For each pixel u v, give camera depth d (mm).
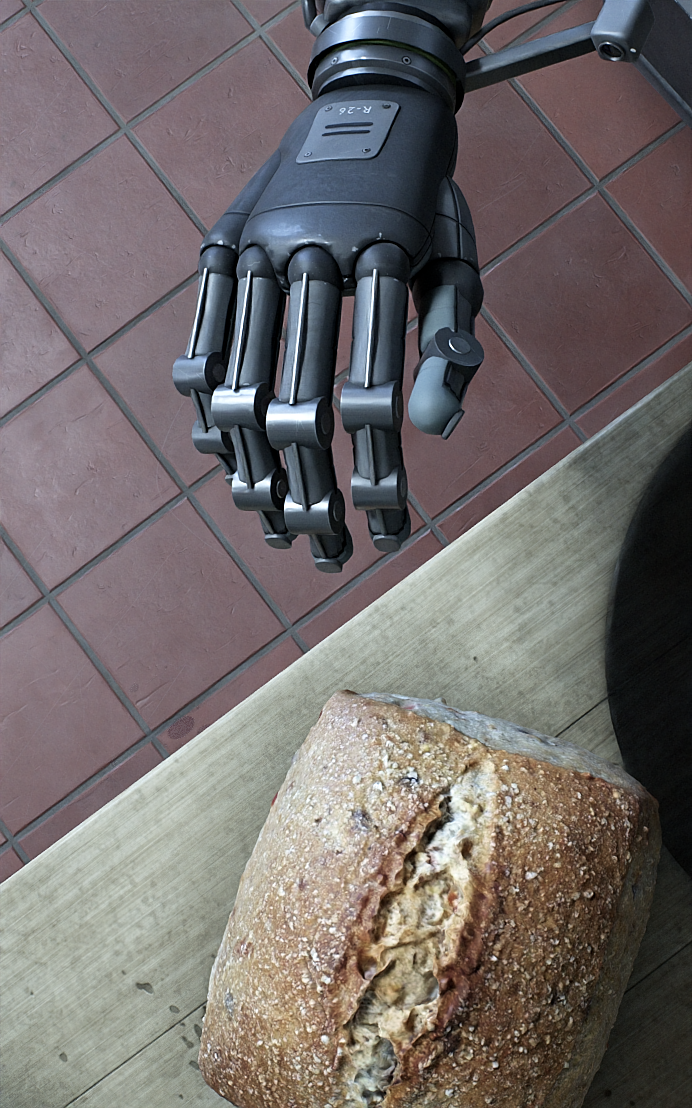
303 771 799
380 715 798
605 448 870
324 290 691
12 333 1684
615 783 795
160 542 1659
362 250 693
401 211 698
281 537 722
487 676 860
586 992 765
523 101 1695
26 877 855
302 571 1653
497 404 1664
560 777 783
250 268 704
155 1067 844
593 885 769
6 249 1693
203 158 1697
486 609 863
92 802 1635
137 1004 848
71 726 1643
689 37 1487
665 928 845
